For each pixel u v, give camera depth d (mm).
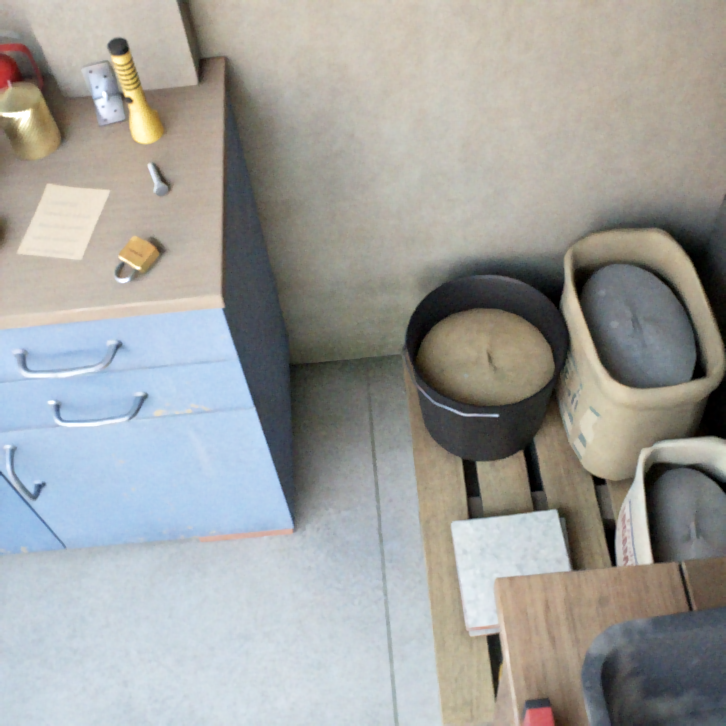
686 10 1423
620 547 1672
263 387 1564
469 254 1869
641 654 824
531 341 1825
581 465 1871
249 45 1422
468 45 1449
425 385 1726
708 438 1555
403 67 1476
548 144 1634
